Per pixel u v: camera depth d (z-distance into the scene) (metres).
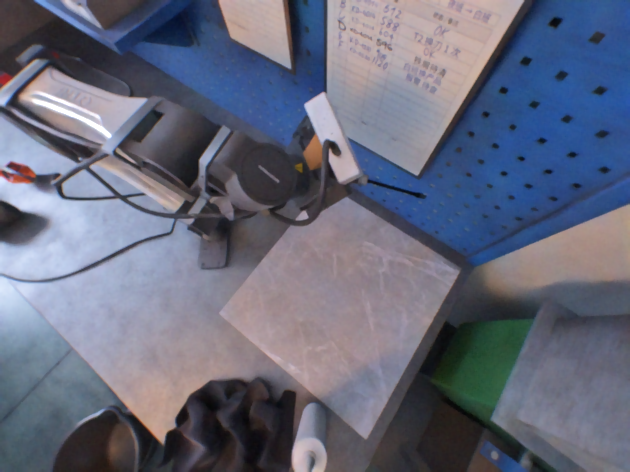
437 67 0.325
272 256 0.683
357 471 0.530
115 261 0.691
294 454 0.384
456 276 0.654
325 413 0.557
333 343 0.608
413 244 0.685
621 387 0.303
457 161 0.453
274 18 0.419
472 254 0.642
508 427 0.399
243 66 0.614
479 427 0.706
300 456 0.383
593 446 0.293
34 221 0.736
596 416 0.307
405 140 0.451
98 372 0.603
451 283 0.649
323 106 0.269
